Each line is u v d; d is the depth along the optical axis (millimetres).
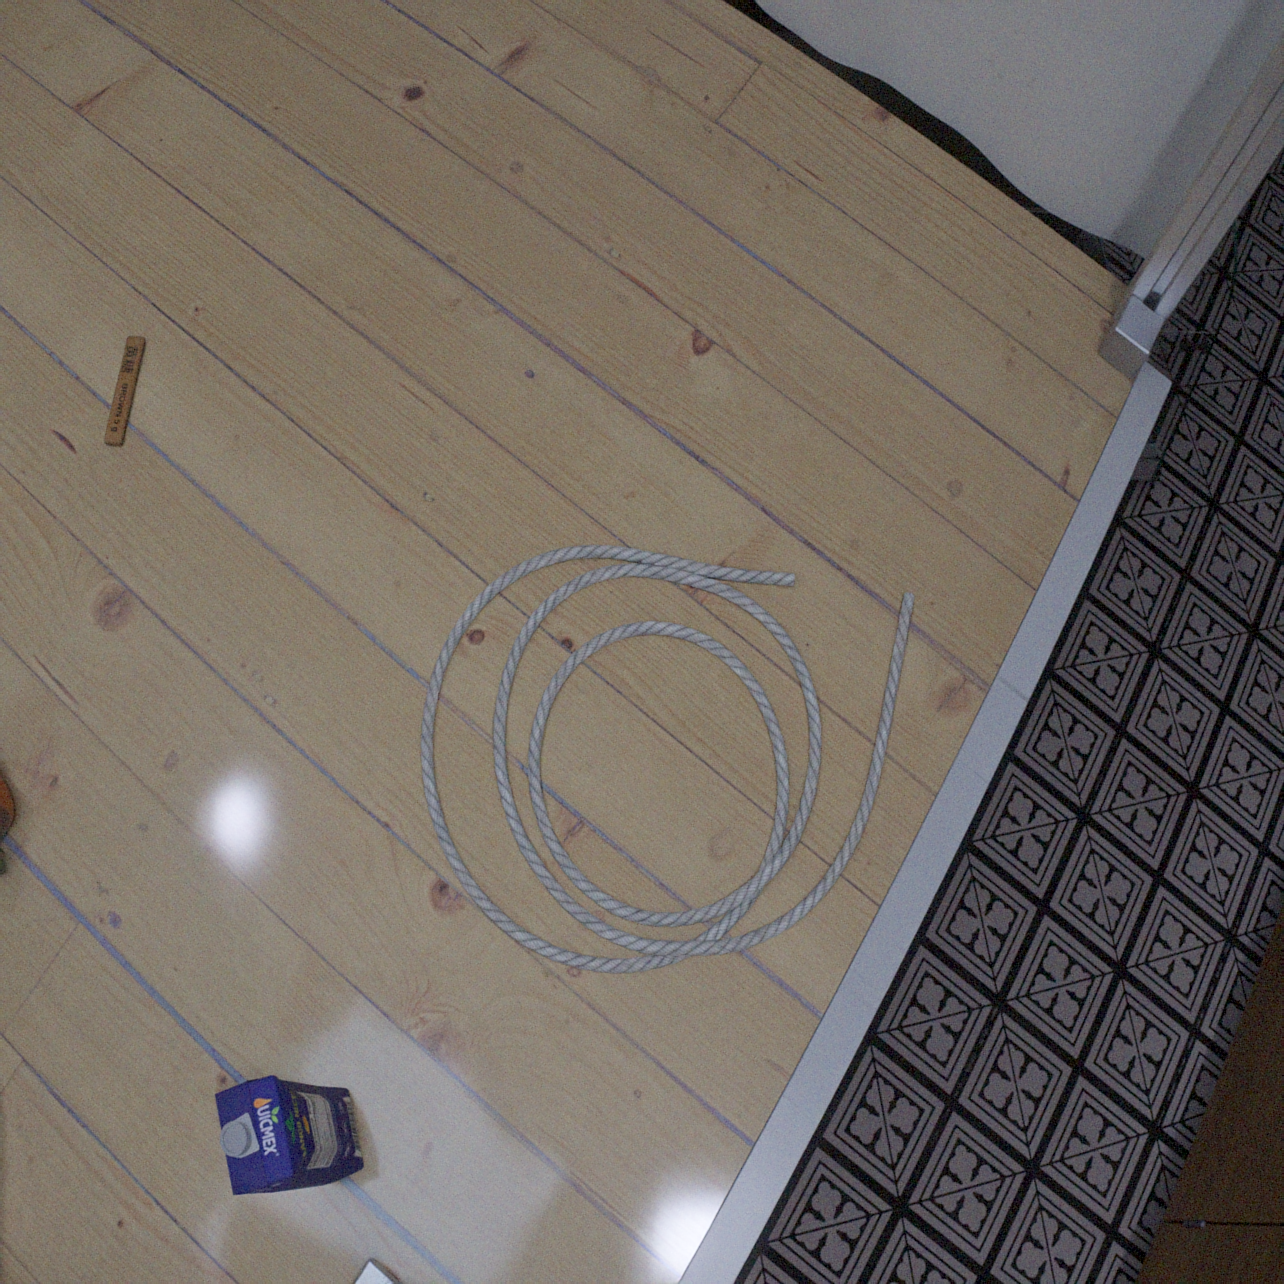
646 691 834
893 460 912
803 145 1010
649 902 786
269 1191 576
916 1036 1674
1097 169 950
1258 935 1762
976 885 1755
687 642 849
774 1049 761
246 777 790
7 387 873
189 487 857
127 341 886
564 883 786
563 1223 715
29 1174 694
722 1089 750
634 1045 755
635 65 1025
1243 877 1791
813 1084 758
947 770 833
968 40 958
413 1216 709
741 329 940
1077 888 1765
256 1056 732
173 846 771
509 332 922
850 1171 1606
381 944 762
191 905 759
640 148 994
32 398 871
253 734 801
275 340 903
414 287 929
